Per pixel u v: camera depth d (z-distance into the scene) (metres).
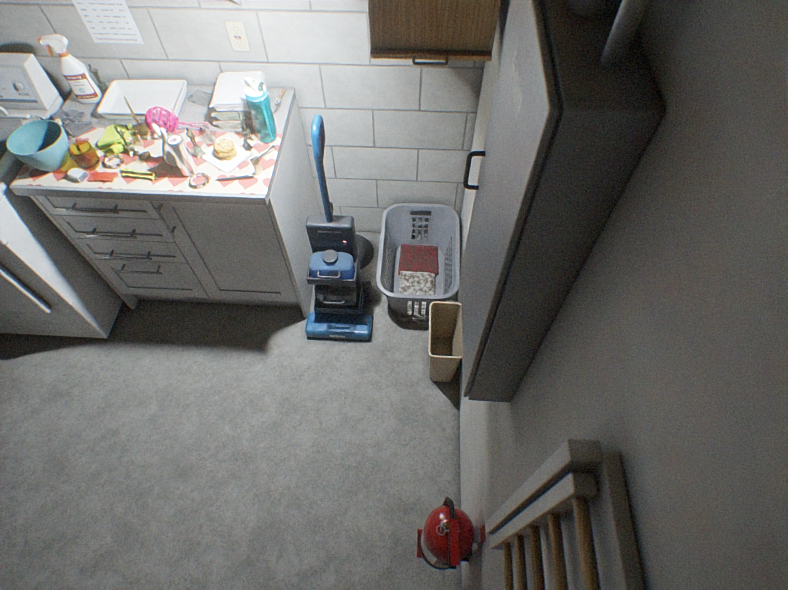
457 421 2.203
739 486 0.343
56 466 2.129
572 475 0.541
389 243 2.583
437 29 1.444
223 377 2.337
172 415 2.241
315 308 2.333
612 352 0.567
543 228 0.617
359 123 2.176
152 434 2.196
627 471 0.516
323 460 2.122
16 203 1.842
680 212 0.436
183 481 2.086
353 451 2.140
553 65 0.523
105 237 1.965
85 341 2.454
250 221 1.902
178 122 1.867
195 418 2.232
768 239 0.326
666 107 0.470
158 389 2.310
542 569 0.697
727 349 0.363
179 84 2.027
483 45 1.475
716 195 0.385
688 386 0.410
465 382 1.089
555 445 0.768
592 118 0.479
